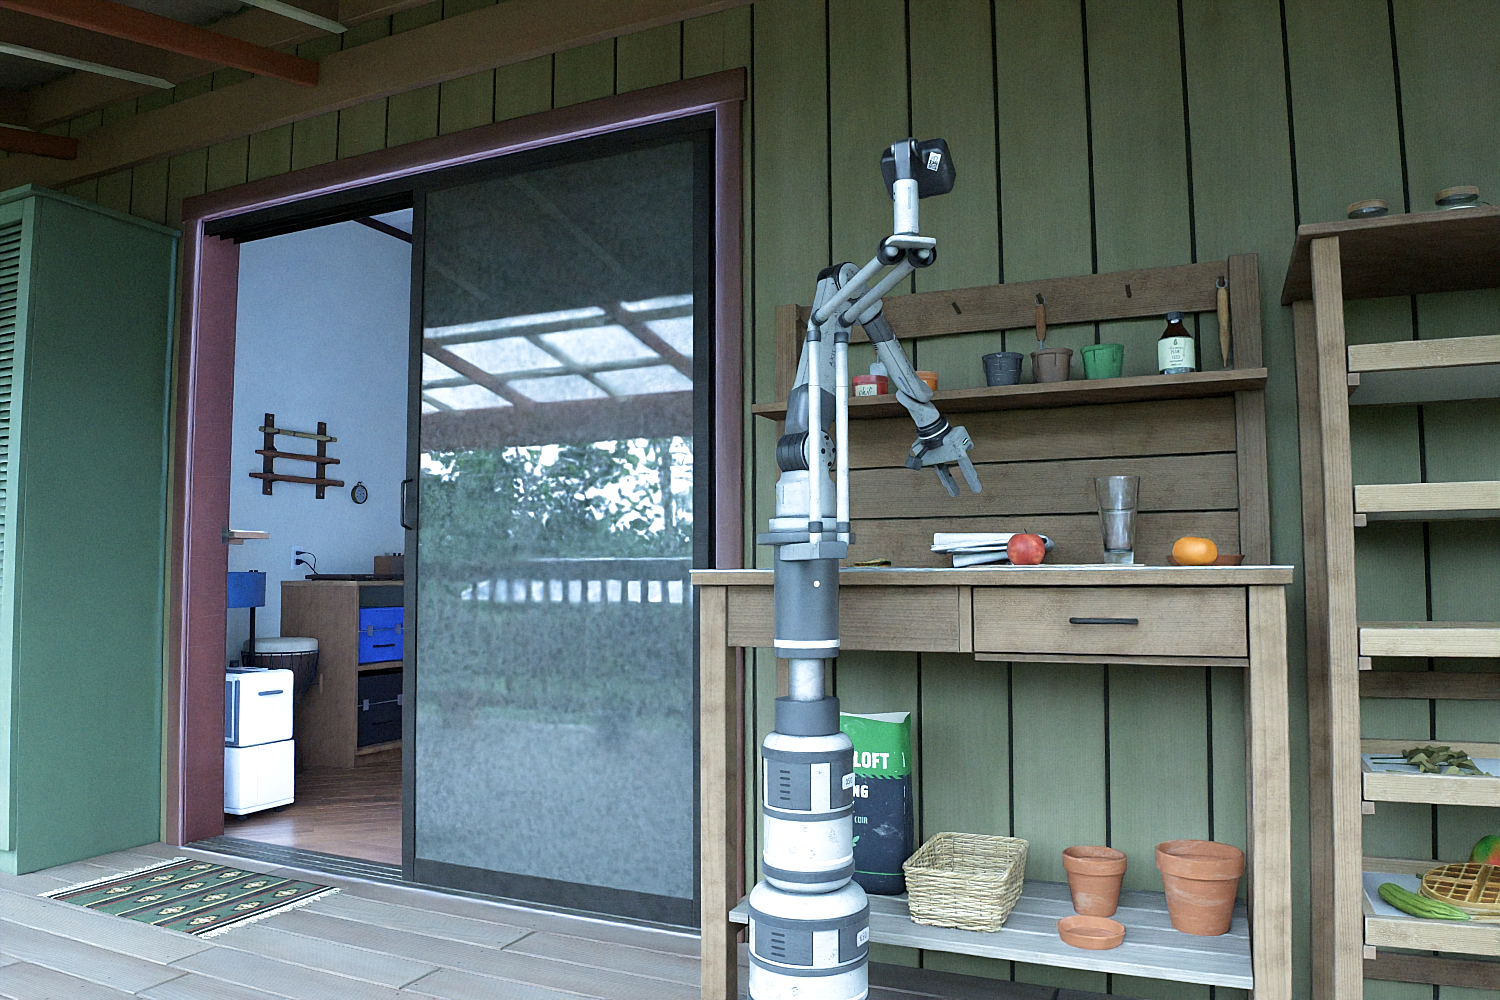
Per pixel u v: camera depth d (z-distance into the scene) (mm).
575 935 2469
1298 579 2002
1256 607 1633
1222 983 1625
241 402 4658
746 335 2525
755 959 1705
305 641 4439
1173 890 1832
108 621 3150
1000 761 2217
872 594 1906
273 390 4826
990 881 1831
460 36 2908
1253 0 2094
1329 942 1899
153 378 3319
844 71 2461
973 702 2248
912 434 2316
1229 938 1789
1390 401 1883
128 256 3243
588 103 2735
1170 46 2158
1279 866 1595
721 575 2000
